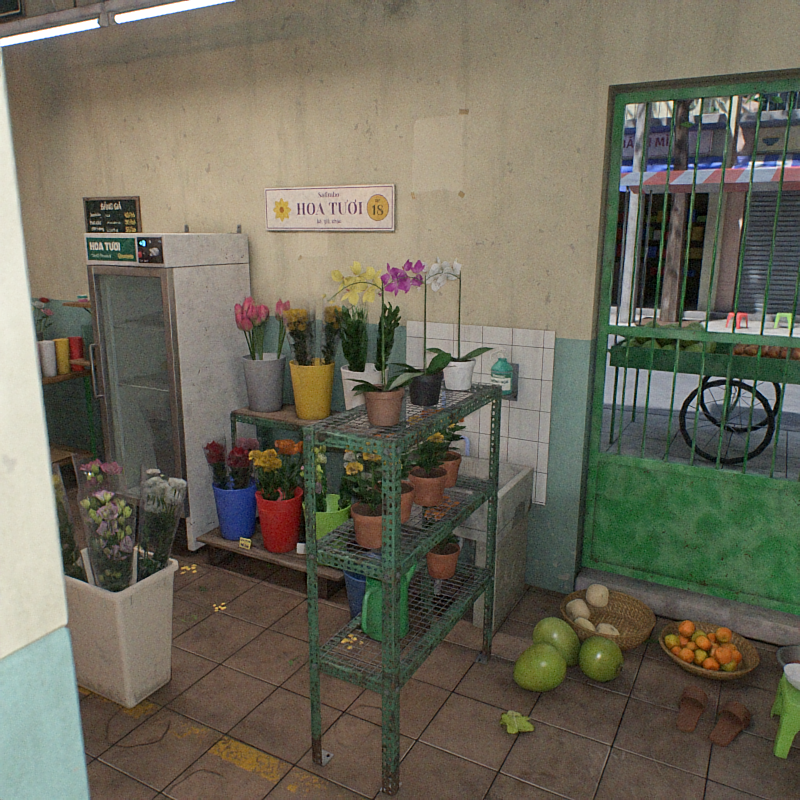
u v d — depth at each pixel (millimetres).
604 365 3183
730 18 2603
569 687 2710
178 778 2254
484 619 2873
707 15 2636
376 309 3596
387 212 3434
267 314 3893
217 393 3789
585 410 3174
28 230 4802
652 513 3232
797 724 2317
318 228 3646
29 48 4432
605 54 2833
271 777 2259
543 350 3204
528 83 3001
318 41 3442
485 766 2311
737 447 5402
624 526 3309
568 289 3099
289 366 3946
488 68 3070
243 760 2330
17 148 4683
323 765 2306
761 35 2568
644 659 2890
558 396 3222
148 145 4116
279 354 3790
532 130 3034
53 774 854
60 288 4764
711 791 2210
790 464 5015
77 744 880
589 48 2857
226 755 2353
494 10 3007
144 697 2621
